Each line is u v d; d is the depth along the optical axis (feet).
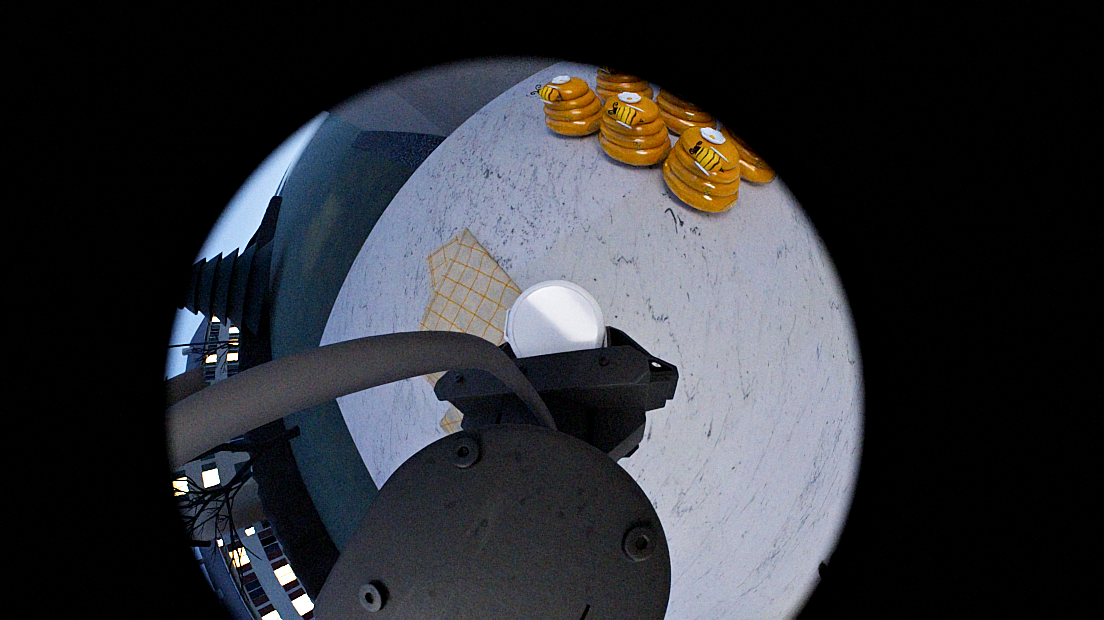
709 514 0.778
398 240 1.356
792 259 0.414
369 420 1.714
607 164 0.719
